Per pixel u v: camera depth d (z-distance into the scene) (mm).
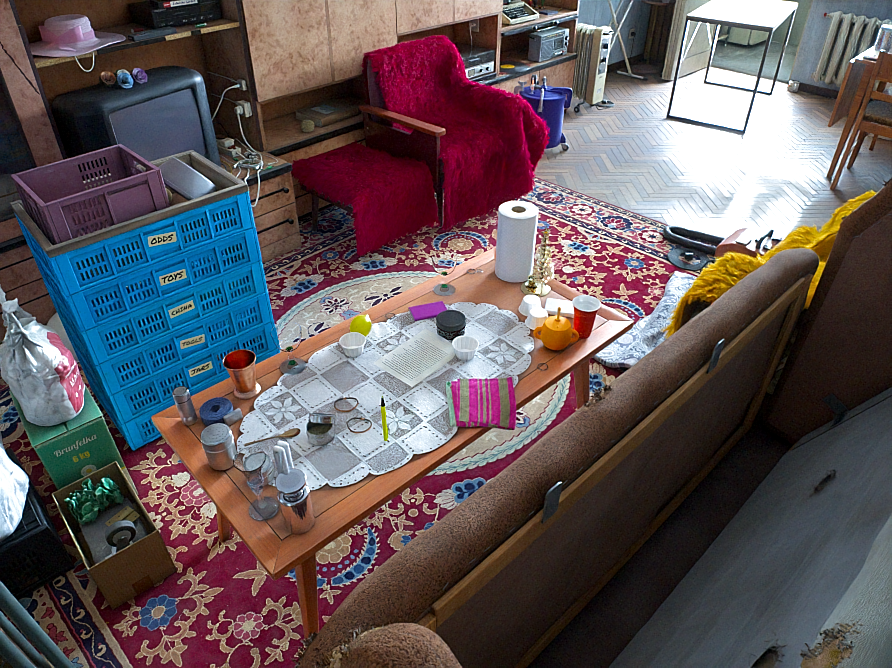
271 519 1332
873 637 587
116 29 2645
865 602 635
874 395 1423
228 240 2019
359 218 2901
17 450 2132
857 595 648
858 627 600
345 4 3055
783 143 4502
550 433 947
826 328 1445
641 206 3652
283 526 1319
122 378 2053
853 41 4973
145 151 2536
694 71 5924
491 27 3980
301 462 1458
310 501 1282
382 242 3093
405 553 771
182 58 2979
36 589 1720
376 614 715
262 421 1561
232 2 2693
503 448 2165
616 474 1032
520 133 3359
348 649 495
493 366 1727
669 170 4074
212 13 2733
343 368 1718
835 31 5043
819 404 1538
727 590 1085
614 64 5907
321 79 3142
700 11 4571
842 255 1351
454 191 3248
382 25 3272
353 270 3066
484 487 855
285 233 3138
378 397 1626
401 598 728
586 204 3651
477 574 787
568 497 891
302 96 3565
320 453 1478
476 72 3978
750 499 1473
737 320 1162
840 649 594
